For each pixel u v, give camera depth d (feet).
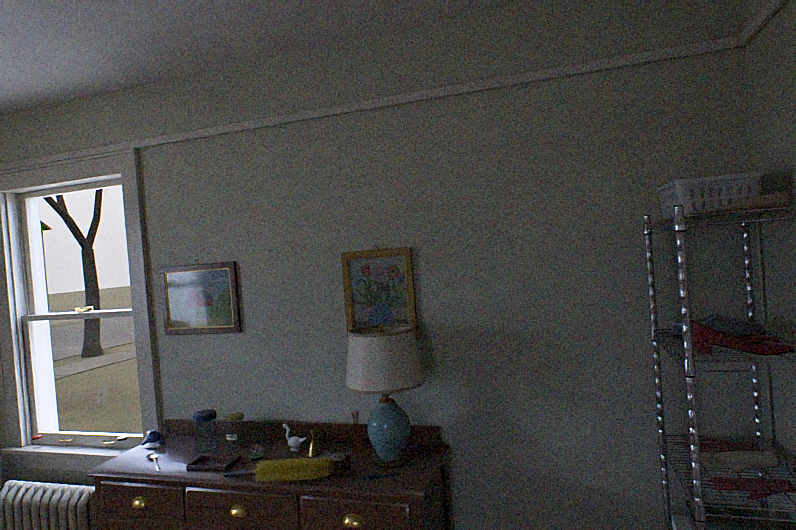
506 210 7.313
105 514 7.638
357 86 7.900
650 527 6.916
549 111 7.090
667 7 6.617
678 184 5.520
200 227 8.839
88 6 6.322
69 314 9.955
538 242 7.200
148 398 9.227
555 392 7.211
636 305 6.861
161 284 9.036
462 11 7.225
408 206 7.735
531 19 7.113
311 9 6.832
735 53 6.415
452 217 7.545
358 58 7.878
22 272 10.437
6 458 10.423
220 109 8.632
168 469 7.449
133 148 9.113
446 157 7.537
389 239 7.844
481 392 7.519
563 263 7.113
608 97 6.863
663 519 6.865
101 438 9.839
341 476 6.752
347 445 7.853
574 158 7.018
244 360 8.683
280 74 8.278
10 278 10.203
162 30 7.099
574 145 7.012
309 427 8.157
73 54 7.639
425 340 7.738
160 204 9.067
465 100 7.423
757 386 6.282
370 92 7.842
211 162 8.724
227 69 8.563
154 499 7.317
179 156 8.910
